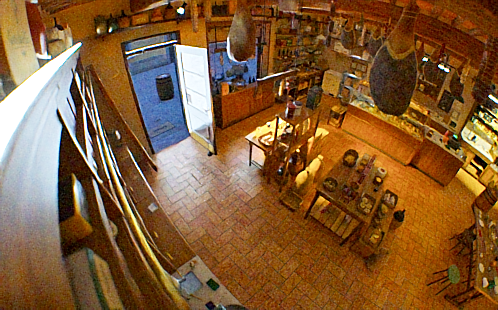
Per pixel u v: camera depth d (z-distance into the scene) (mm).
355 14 2055
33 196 135
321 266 2125
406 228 2379
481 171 2785
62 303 93
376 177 2245
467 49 1043
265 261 2231
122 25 2046
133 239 661
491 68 284
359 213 1902
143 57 8438
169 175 3380
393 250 2132
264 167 3249
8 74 175
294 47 5379
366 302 1631
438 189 2932
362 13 1891
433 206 2619
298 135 2682
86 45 1933
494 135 2314
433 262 1777
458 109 3291
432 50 3222
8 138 75
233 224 2666
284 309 1725
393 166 3574
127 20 2046
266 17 4026
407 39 567
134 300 280
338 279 1953
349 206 1988
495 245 964
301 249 2343
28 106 125
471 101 2833
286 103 5410
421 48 2687
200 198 3012
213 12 2975
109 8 1875
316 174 3129
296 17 4604
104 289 243
